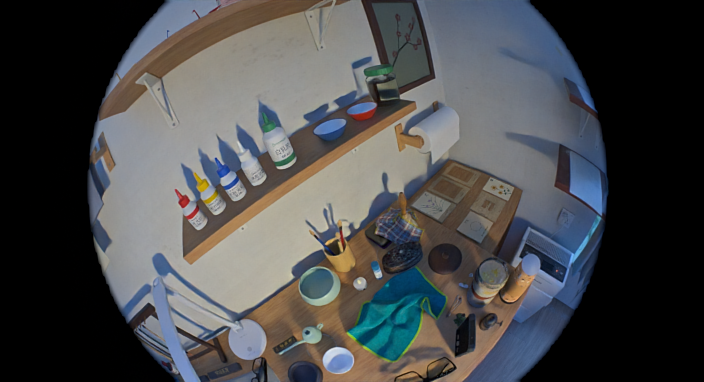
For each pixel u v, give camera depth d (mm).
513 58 461
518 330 714
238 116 415
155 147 312
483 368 640
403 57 611
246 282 576
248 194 362
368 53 542
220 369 396
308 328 491
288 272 666
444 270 545
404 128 746
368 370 391
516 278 347
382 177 768
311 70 472
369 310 507
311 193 611
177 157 356
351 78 546
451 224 726
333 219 699
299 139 477
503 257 1019
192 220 308
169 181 358
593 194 264
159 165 331
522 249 649
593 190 270
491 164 825
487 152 811
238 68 370
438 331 422
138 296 322
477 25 485
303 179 378
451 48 647
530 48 370
